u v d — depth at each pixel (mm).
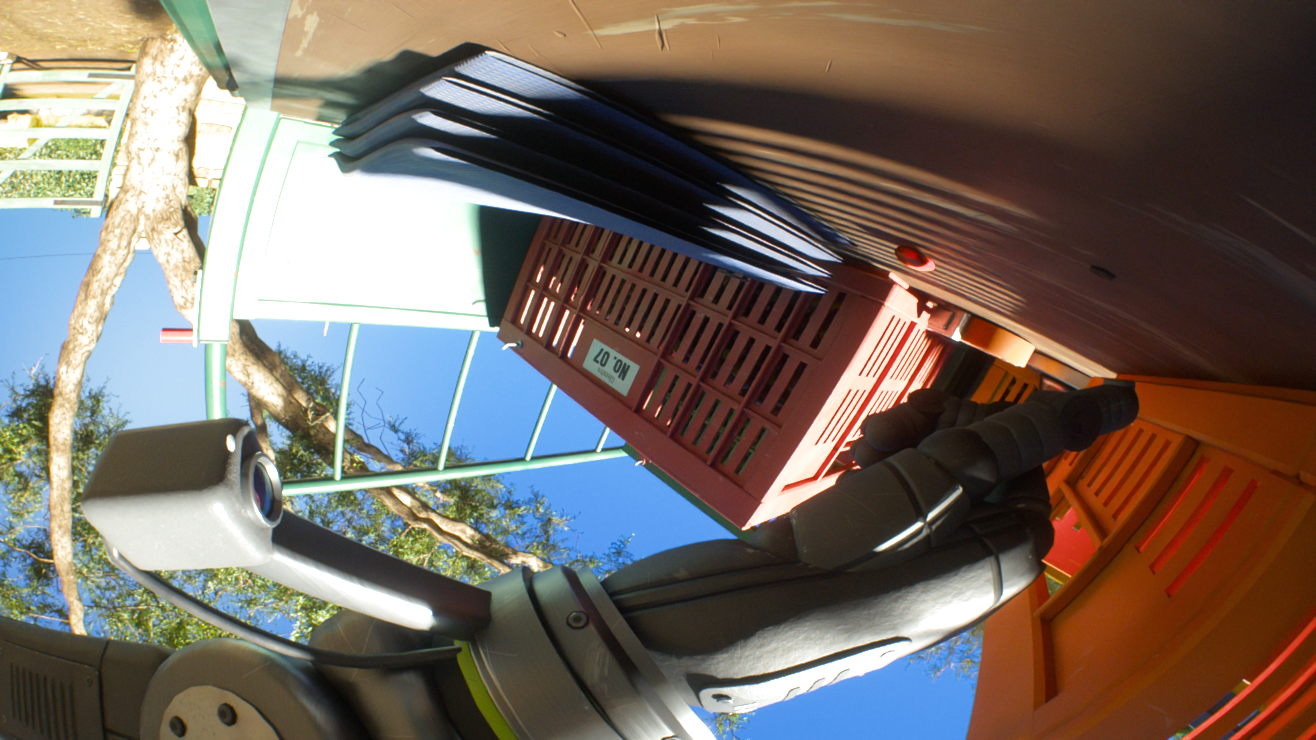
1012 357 366
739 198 225
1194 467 102
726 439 463
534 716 58
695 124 144
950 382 747
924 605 71
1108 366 250
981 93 54
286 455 2334
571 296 629
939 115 70
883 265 346
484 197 232
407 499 3148
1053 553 284
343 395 636
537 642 67
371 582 58
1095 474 196
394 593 60
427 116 108
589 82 123
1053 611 138
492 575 3147
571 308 619
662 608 78
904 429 112
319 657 58
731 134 143
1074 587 134
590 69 110
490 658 65
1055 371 390
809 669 70
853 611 71
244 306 459
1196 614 57
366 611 58
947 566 72
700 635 72
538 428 973
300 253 482
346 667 64
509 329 718
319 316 545
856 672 80
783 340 424
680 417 499
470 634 70
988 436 80
